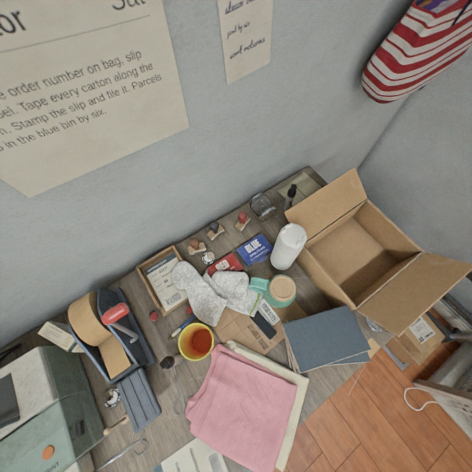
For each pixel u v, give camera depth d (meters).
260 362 0.611
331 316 0.584
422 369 1.390
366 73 0.611
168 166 0.512
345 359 0.549
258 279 0.649
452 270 0.561
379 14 0.537
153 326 0.667
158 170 0.504
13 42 0.252
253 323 0.669
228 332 0.658
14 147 0.320
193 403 0.583
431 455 1.235
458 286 1.315
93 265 0.626
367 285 0.714
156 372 0.620
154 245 0.733
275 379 0.587
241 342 0.648
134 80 0.340
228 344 0.641
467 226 1.106
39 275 0.536
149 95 0.369
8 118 0.294
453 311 1.436
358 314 0.683
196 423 0.553
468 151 0.954
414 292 0.553
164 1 0.296
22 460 0.461
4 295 0.523
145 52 0.322
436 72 0.633
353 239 0.778
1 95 0.276
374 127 1.067
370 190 1.467
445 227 1.193
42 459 0.461
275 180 0.885
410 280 0.584
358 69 0.648
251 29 0.384
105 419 0.579
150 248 0.732
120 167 0.441
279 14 0.395
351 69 0.629
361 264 0.742
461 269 0.554
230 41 0.379
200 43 0.356
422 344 1.214
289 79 0.523
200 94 0.422
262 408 0.566
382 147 1.245
